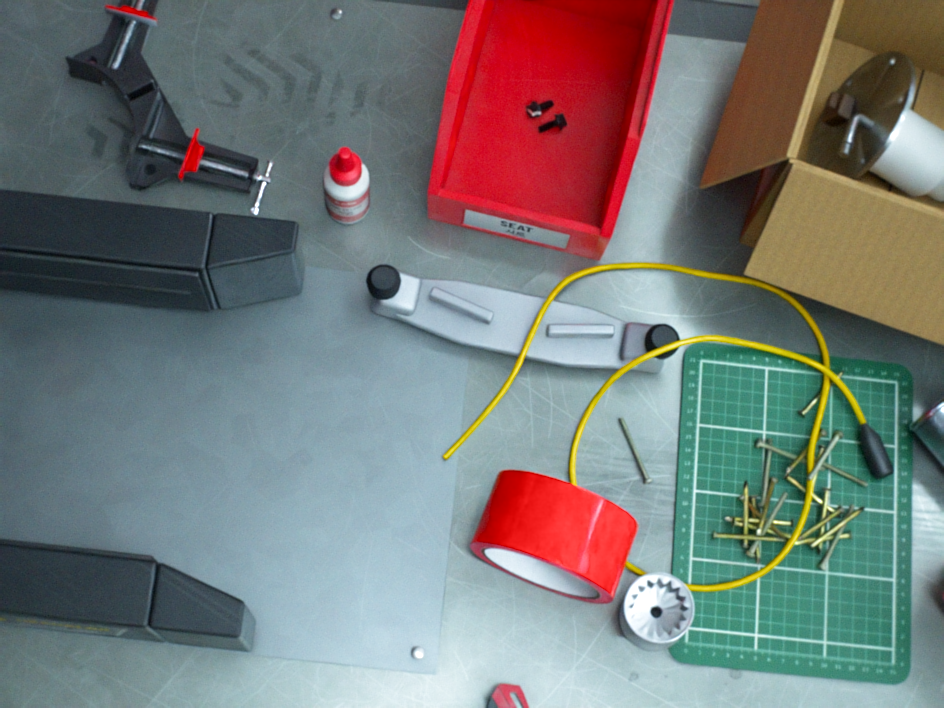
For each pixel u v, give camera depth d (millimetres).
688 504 1071
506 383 1080
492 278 1119
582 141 1152
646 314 1116
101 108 1146
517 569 1039
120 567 947
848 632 1048
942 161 1098
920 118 1101
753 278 1129
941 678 1044
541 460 1078
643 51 1106
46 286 1069
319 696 1020
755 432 1089
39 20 1166
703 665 1038
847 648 1045
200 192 1129
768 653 1041
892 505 1078
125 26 1168
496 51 1172
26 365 1081
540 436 1084
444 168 1075
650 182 1149
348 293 1109
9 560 945
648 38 1078
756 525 1064
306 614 1037
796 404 1097
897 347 1118
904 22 1133
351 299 1108
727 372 1102
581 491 966
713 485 1076
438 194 1084
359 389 1087
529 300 1094
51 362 1082
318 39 1173
